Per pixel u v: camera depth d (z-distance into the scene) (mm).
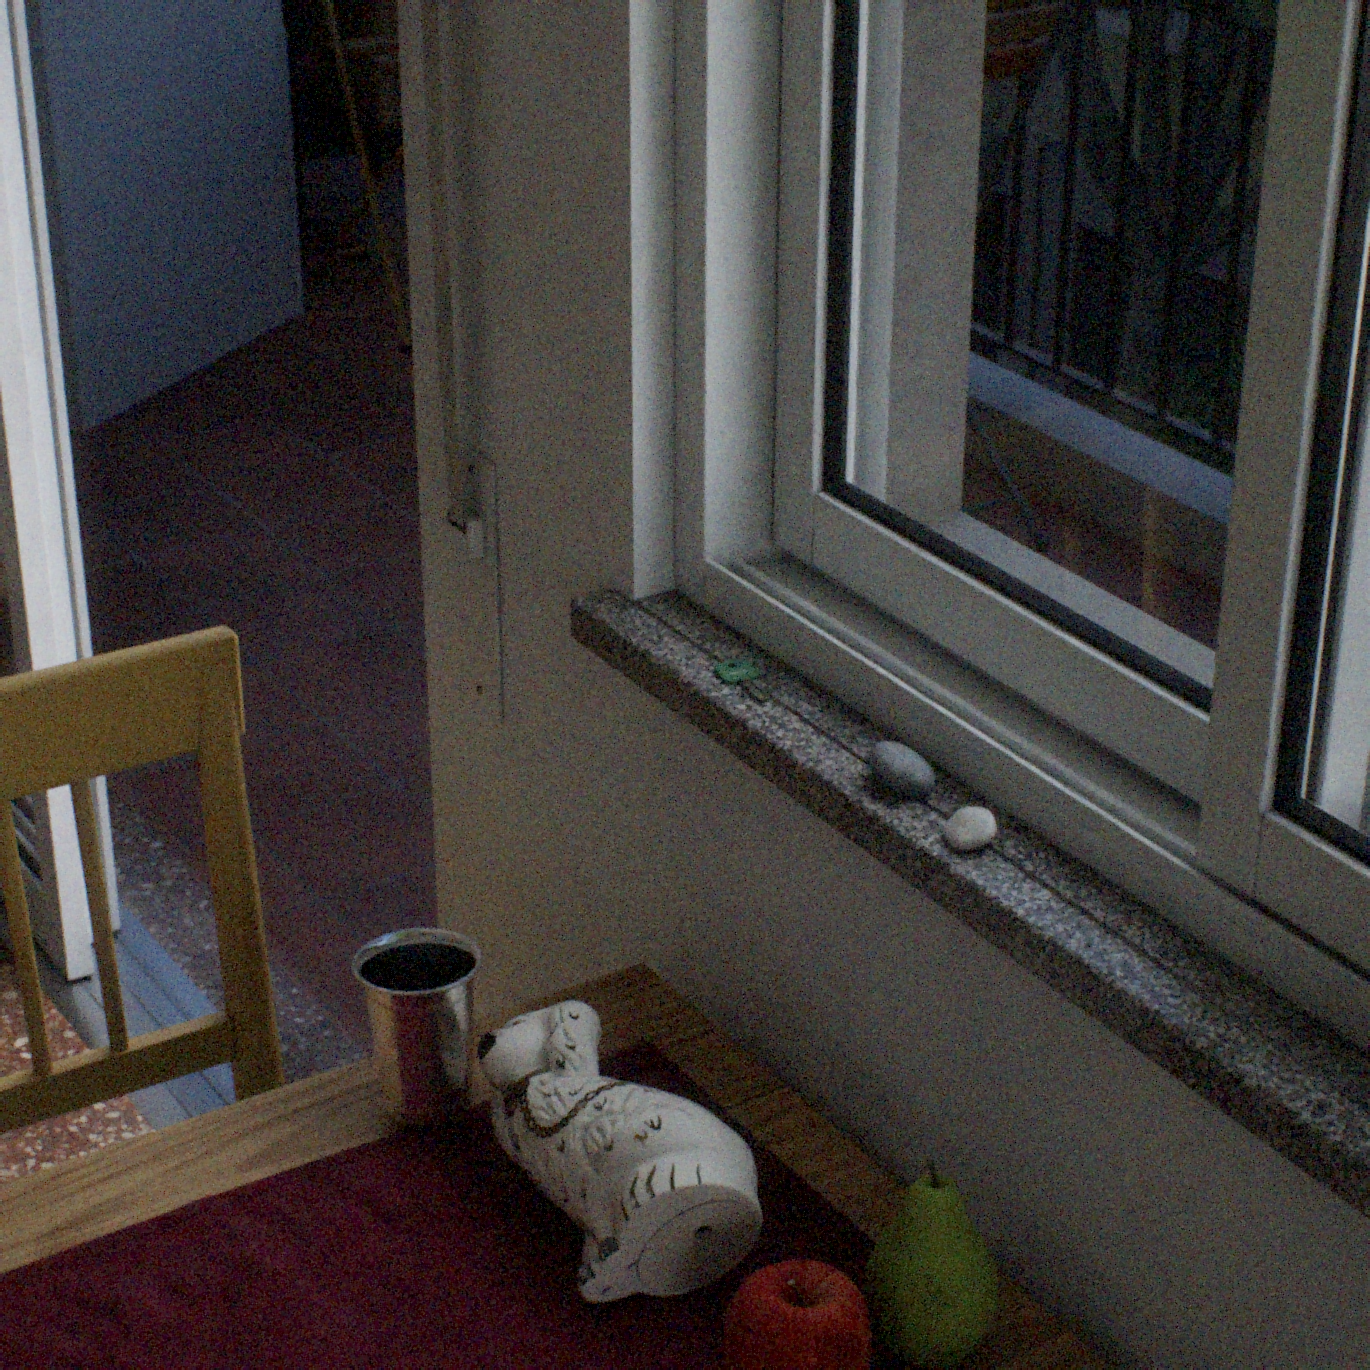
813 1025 1676
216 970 3159
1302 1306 1347
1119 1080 1427
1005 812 1501
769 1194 1582
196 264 4726
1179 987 1354
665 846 1778
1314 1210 1321
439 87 1734
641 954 1843
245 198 4815
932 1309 1424
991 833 1459
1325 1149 1253
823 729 1583
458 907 2075
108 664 1881
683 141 1608
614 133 1615
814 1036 1678
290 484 4371
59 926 3100
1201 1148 1383
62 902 3079
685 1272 1494
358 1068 1692
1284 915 1345
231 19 4673
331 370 4803
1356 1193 1242
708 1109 1655
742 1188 1470
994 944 1435
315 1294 1506
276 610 3975
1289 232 1227
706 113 1582
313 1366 1451
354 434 4551
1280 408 1259
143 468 4425
